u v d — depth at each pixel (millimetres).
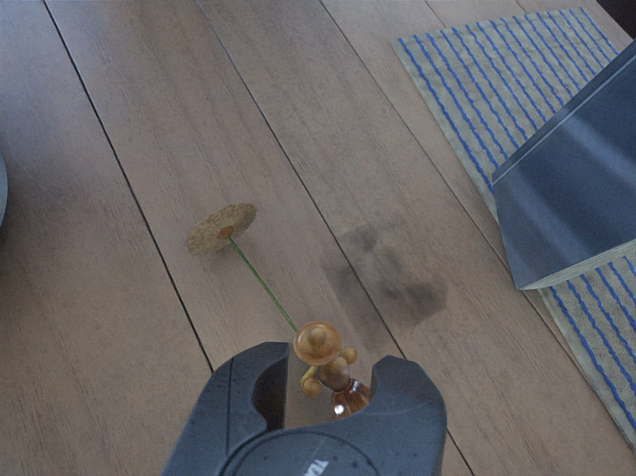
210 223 255
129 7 366
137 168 306
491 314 319
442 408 139
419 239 333
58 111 311
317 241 313
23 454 225
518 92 425
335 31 410
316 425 124
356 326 292
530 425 290
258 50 378
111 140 310
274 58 378
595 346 323
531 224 313
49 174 290
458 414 283
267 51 380
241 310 280
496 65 435
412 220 339
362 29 420
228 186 316
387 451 115
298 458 110
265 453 111
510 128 402
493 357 305
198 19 378
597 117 261
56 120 307
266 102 356
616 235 247
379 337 293
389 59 410
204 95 345
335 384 229
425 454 115
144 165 308
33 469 223
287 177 330
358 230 324
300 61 384
